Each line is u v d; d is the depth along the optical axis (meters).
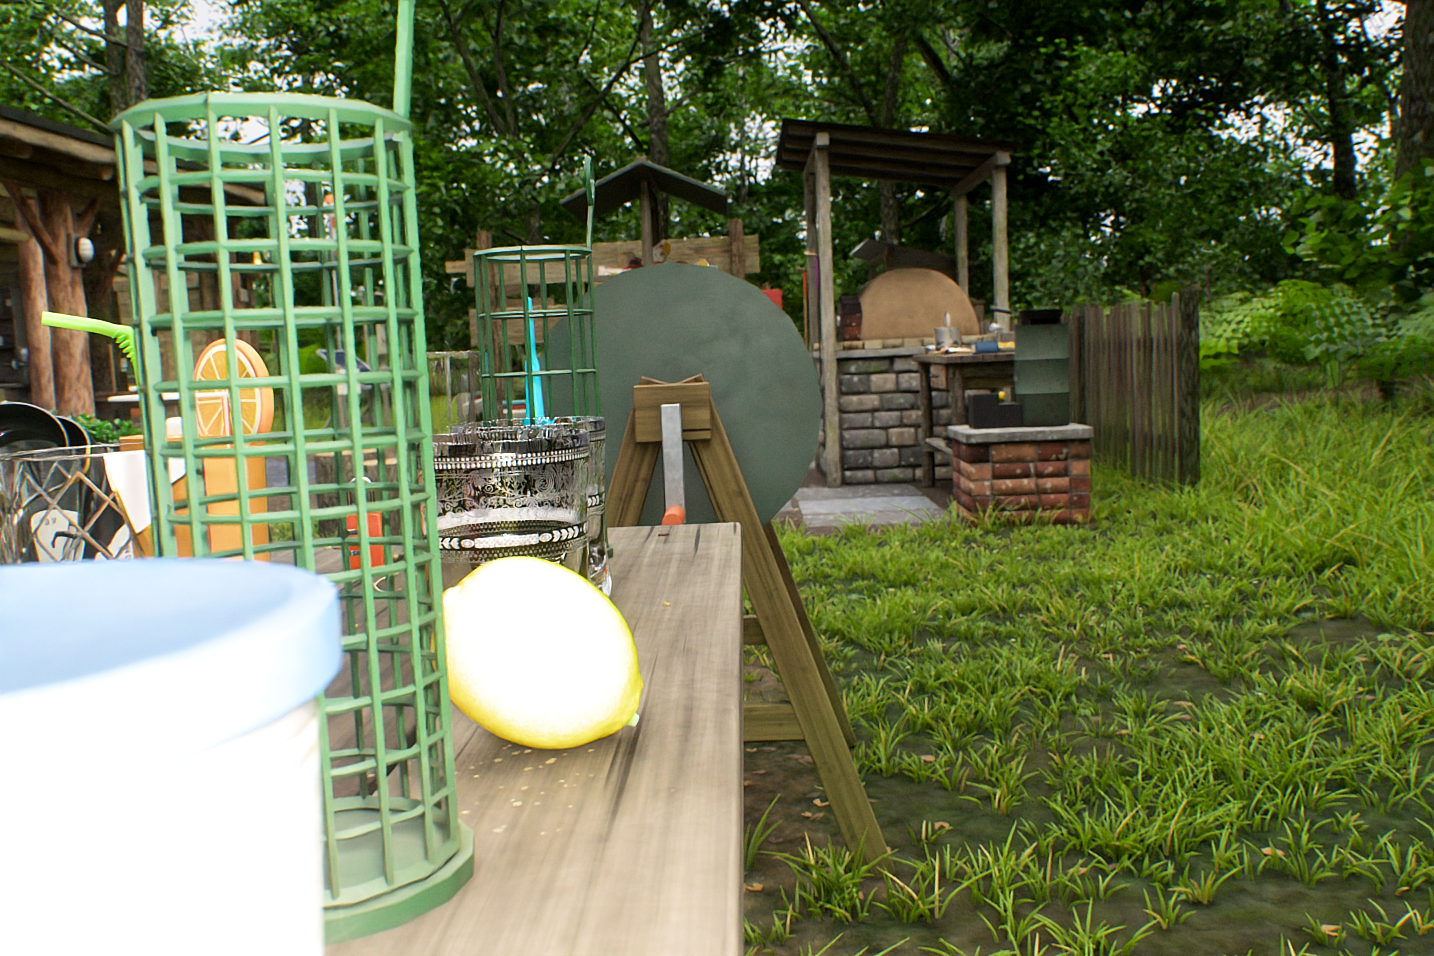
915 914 1.853
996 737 2.605
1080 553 4.915
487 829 0.348
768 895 1.964
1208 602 3.782
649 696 0.475
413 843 0.322
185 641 0.152
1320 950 1.708
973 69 23.287
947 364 6.304
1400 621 3.401
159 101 0.269
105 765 0.125
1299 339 10.003
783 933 1.818
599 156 46.543
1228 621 3.662
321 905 0.178
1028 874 1.994
